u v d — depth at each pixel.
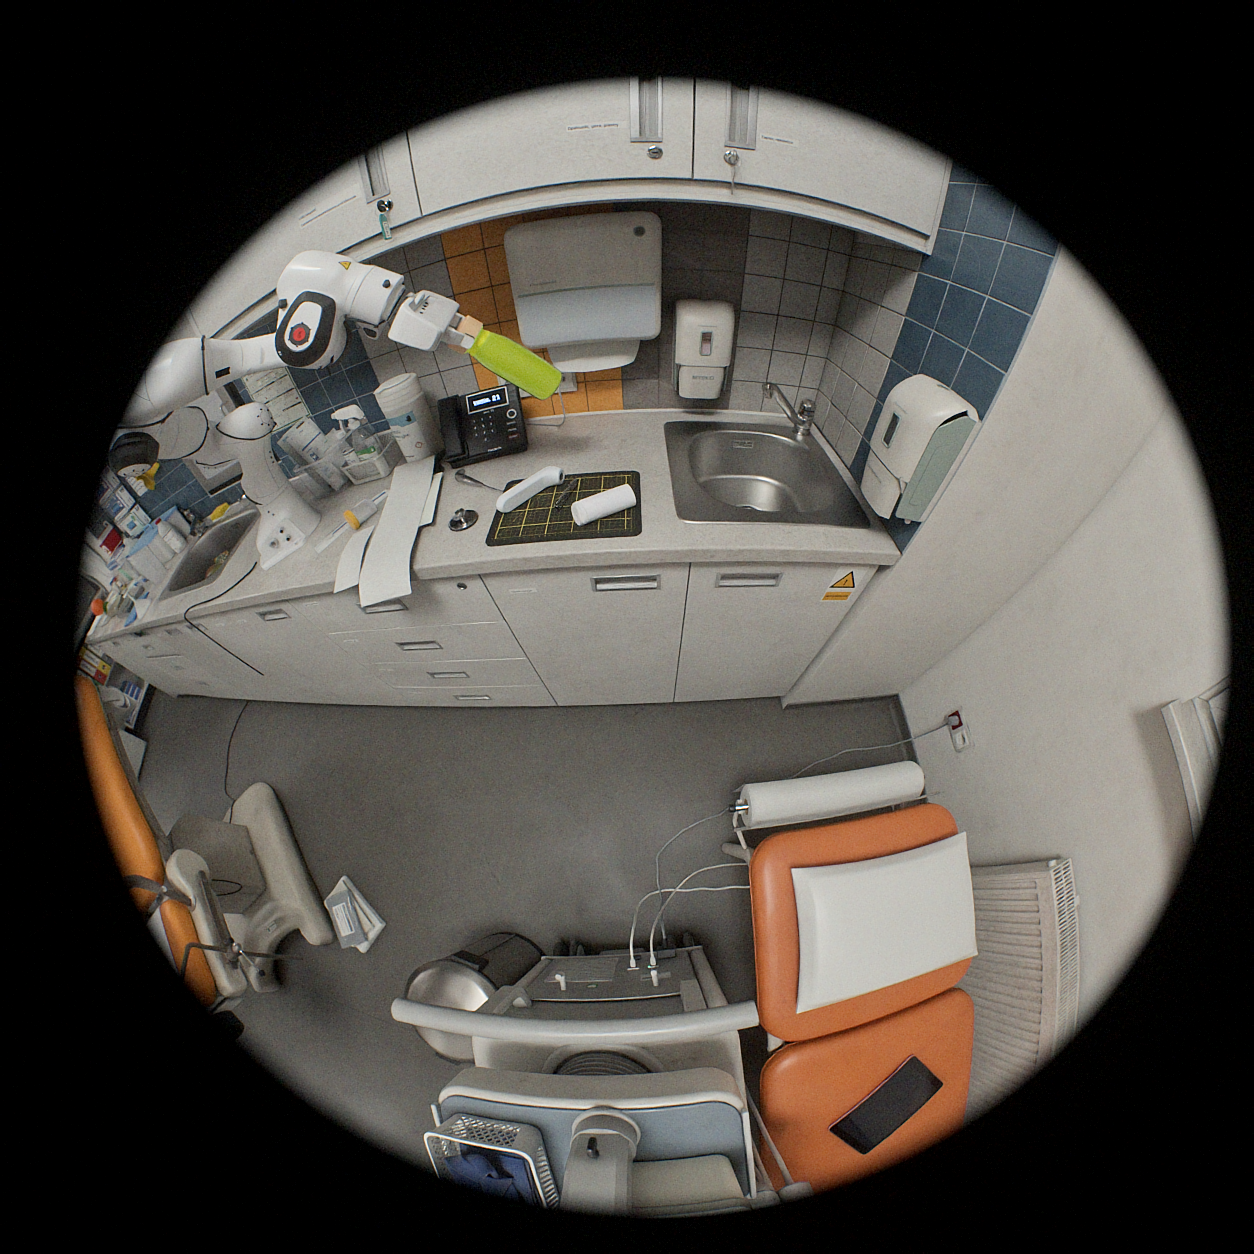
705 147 0.218
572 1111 0.219
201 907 0.412
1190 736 0.222
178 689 1.185
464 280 0.545
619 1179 0.117
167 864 0.397
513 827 1.167
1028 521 0.522
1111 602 0.442
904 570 0.681
